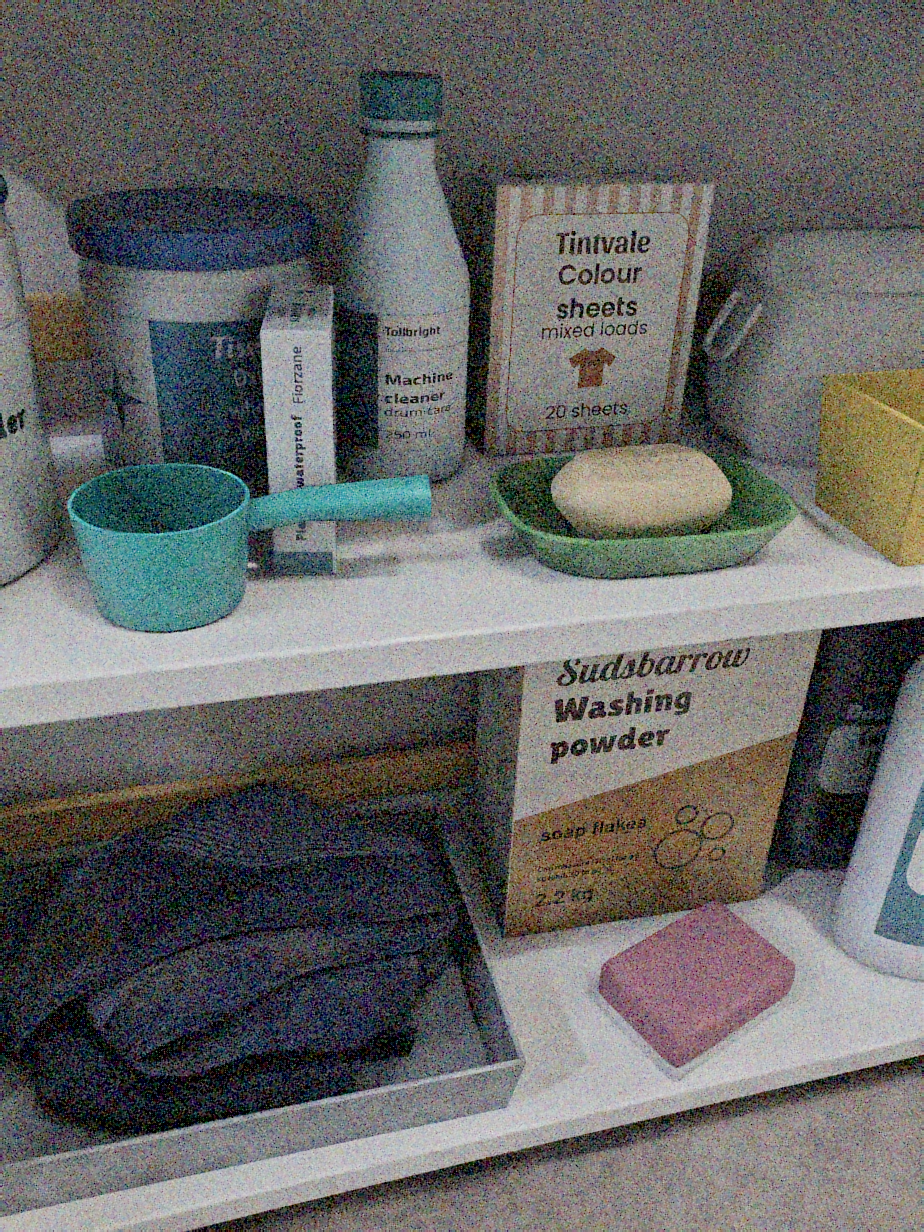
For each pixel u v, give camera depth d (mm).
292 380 376
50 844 636
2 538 388
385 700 686
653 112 546
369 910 550
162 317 413
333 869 558
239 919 525
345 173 521
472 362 525
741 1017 587
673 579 425
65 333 495
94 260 412
